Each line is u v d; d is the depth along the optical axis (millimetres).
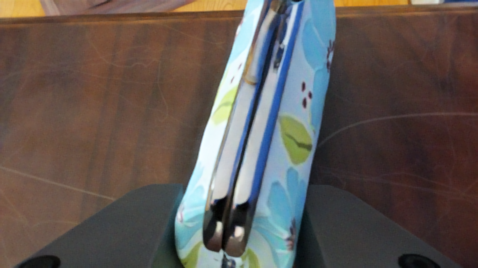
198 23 199
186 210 86
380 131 170
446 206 155
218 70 186
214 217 65
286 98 84
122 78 185
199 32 196
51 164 166
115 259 75
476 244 149
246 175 64
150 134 172
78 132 173
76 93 182
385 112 175
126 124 174
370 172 162
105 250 78
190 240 96
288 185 84
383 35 194
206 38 195
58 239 83
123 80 184
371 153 166
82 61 190
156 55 191
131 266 73
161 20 200
